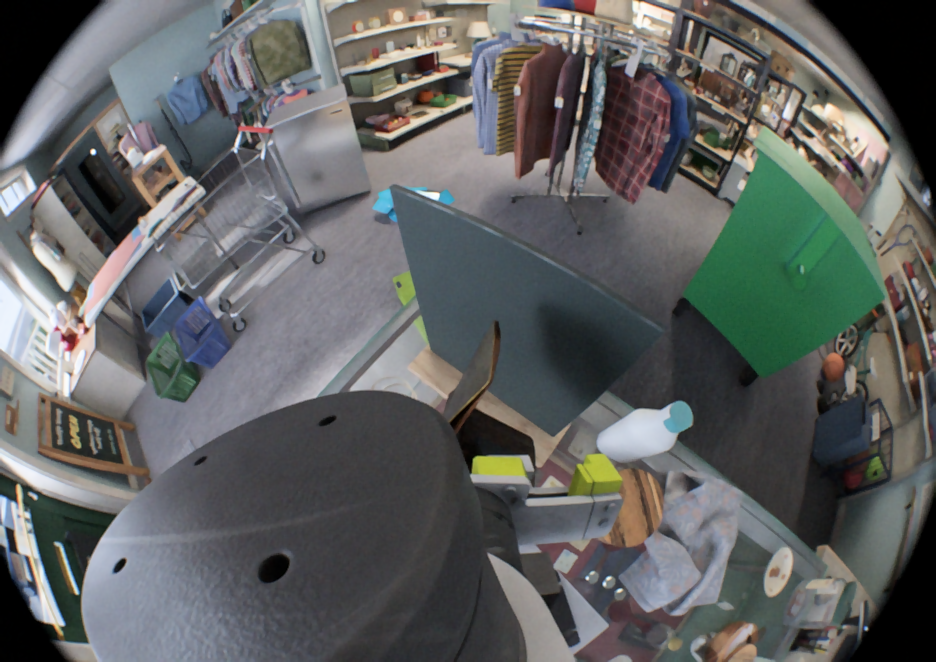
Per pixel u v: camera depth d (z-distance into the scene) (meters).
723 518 0.327
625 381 1.441
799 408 1.229
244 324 1.689
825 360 1.236
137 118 1.623
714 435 1.260
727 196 2.147
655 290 1.690
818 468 1.002
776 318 0.950
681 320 1.586
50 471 0.446
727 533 0.290
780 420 1.224
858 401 0.720
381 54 2.097
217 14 1.360
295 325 1.694
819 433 1.053
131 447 1.337
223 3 1.170
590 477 0.131
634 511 0.306
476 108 1.329
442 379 0.452
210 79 1.972
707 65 1.241
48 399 0.633
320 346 1.620
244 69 1.535
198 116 2.356
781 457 1.119
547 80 1.064
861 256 0.366
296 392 1.502
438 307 0.335
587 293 0.175
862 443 0.595
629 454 0.349
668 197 2.161
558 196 2.043
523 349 0.280
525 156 1.355
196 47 1.581
